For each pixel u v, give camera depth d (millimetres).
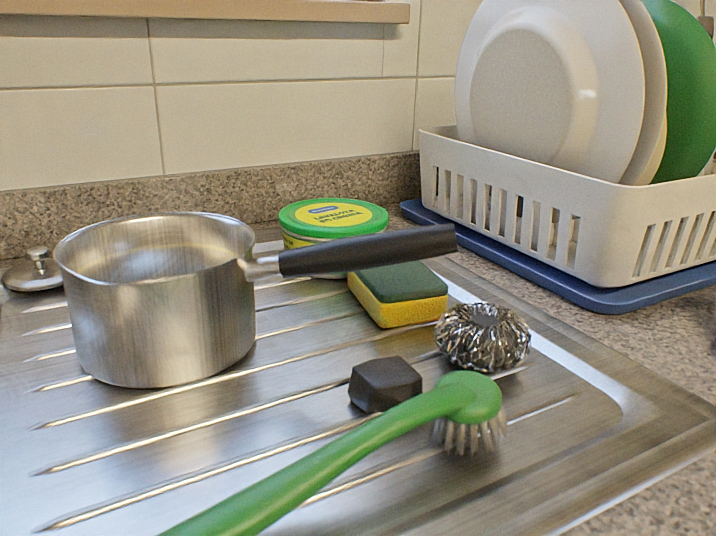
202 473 328
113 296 367
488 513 300
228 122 690
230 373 421
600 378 423
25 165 602
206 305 393
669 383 412
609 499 310
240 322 425
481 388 350
